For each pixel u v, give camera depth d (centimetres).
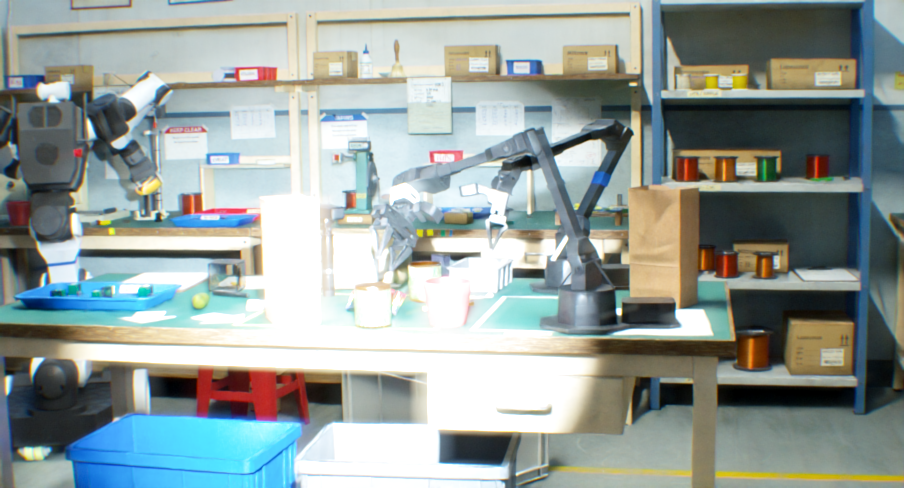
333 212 298.9
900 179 497.1
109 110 440.1
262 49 541.2
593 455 422.8
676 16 505.7
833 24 494.0
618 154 314.7
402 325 267.7
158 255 563.6
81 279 461.0
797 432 445.0
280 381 471.8
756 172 474.8
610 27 511.4
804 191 460.9
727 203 511.9
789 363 478.4
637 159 510.7
